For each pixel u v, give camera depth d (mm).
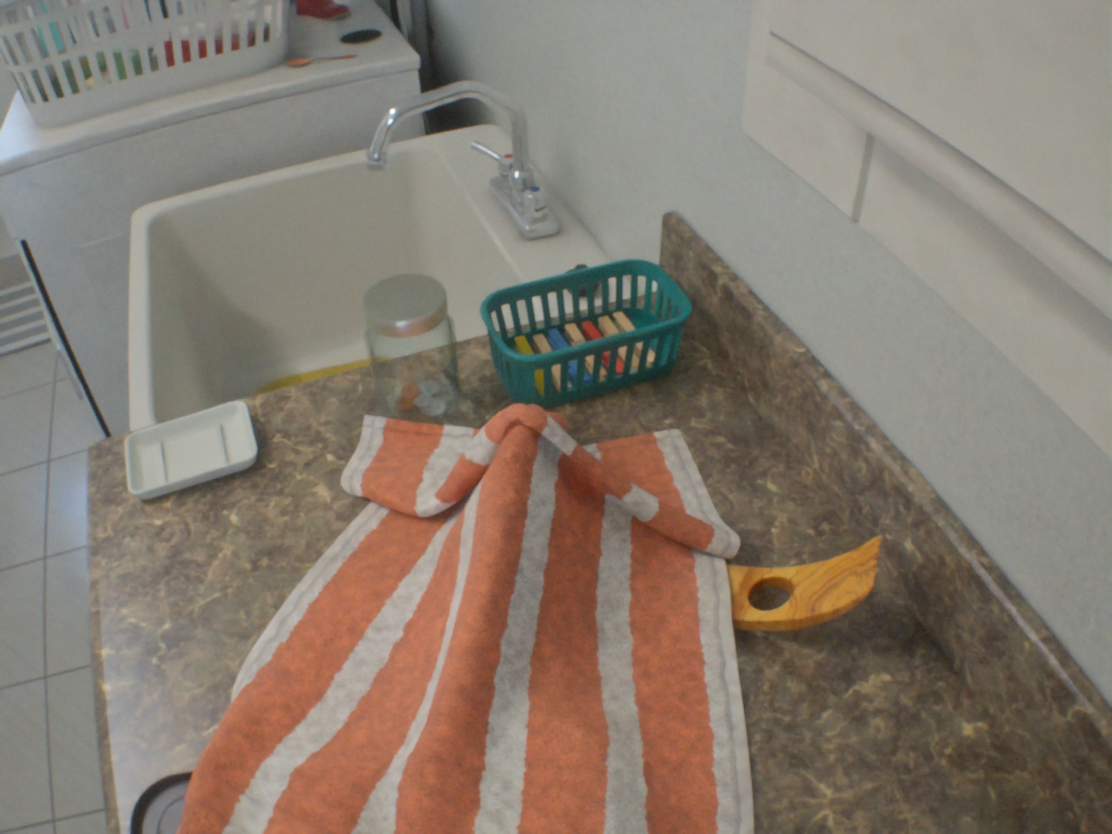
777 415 768
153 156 1258
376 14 1500
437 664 590
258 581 679
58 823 1357
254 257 1348
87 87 1286
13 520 1901
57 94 1241
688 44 761
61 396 2232
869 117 106
